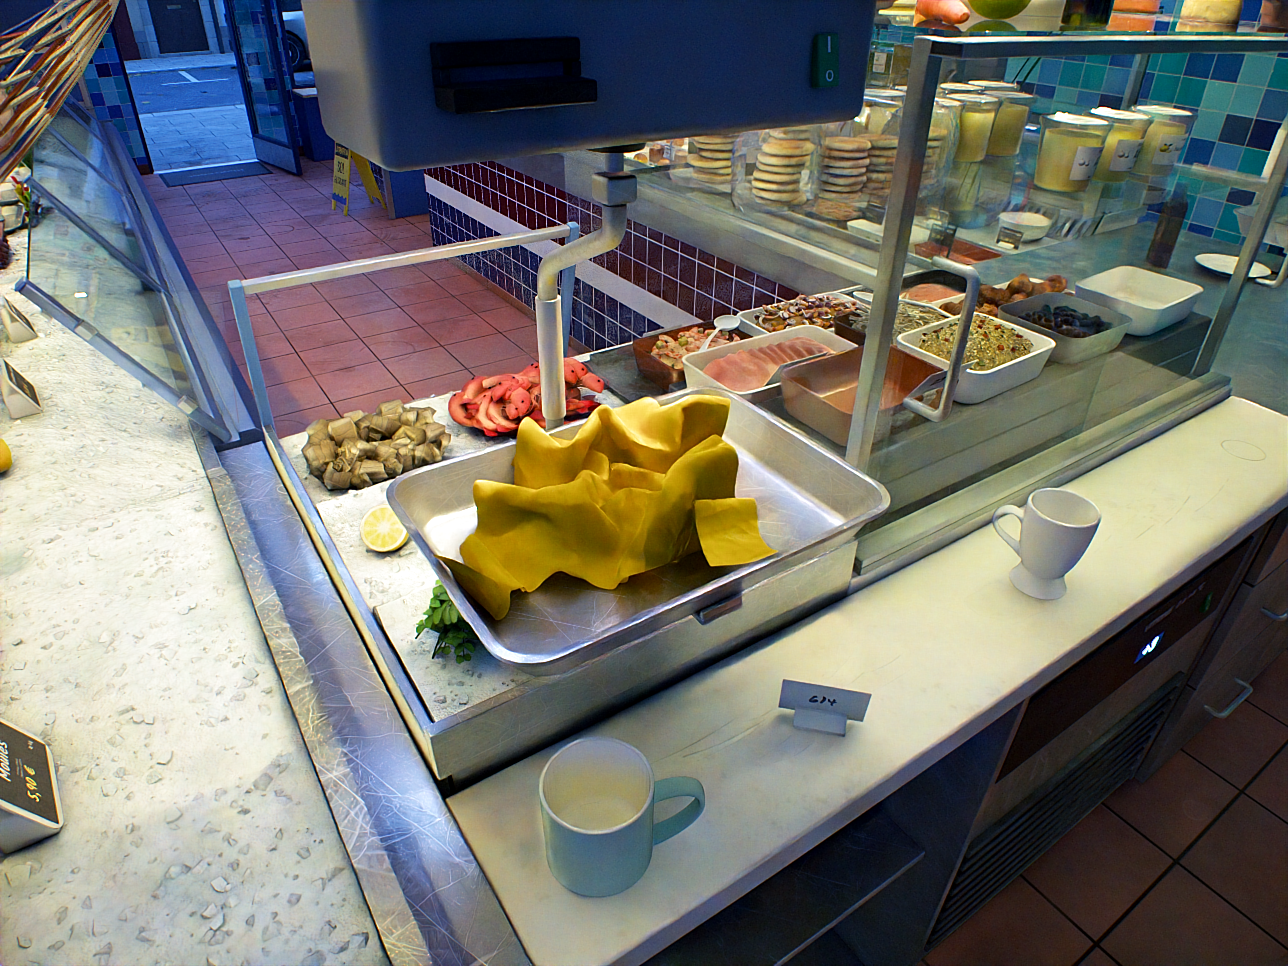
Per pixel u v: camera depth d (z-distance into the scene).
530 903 0.641
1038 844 1.415
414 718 0.724
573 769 0.680
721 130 0.533
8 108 0.425
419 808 0.699
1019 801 1.211
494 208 3.941
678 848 0.684
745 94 0.526
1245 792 1.756
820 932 1.015
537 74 0.444
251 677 0.701
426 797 0.708
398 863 0.655
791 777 0.745
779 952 0.992
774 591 0.873
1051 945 1.476
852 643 0.894
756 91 0.530
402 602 0.825
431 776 0.728
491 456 0.742
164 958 0.500
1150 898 1.551
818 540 0.632
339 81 0.442
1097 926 1.506
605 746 0.673
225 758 0.634
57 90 0.459
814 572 0.901
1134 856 1.629
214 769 0.625
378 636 0.810
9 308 1.296
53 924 0.510
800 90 0.549
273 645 0.713
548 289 0.712
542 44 0.425
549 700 0.746
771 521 0.727
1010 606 0.947
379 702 0.799
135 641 0.735
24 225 1.931
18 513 0.905
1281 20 1.097
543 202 3.486
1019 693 0.854
